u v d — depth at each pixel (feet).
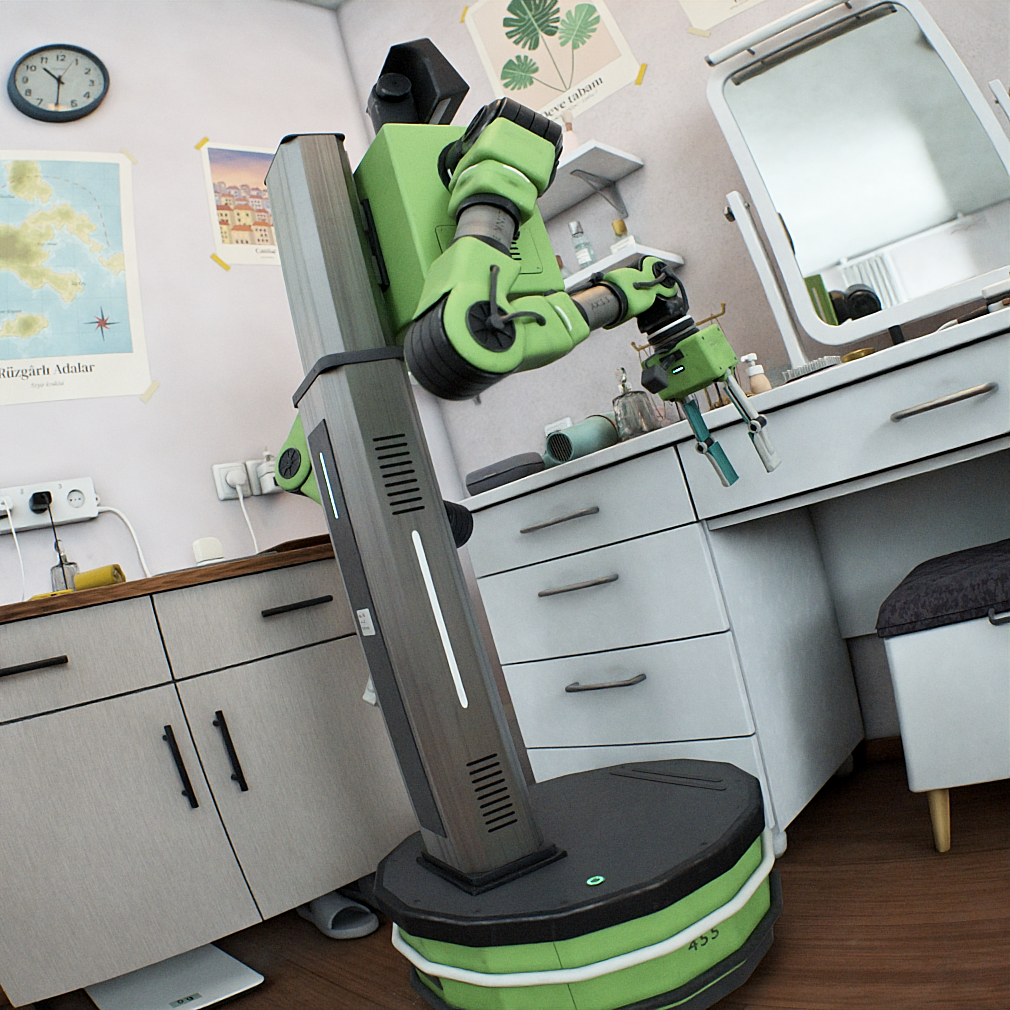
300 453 4.015
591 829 3.041
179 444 5.209
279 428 5.849
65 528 4.458
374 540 2.794
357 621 3.038
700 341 2.884
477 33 6.112
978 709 2.883
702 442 3.173
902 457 2.980
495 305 2.272
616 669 4.183
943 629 2.982
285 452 4.077
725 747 3.764
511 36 5.862
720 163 4.867
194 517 5.169
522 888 2.580
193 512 5.172
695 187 5.038
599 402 5.907
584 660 4.328
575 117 5.600
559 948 2.325
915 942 2.422
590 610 4.252
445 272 2.344
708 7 4.599
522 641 4.633
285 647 4.177
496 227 2.475
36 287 4.575
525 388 6.382
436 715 2.736
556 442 4.211
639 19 5.010
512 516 4.546
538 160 2.620
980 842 2.991
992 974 1.943
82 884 2.950
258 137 6.306
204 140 5.862
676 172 5.114
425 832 2.990
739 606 3.811
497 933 2.340
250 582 4.129
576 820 3.205
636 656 4.081
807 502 3.393
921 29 3.277
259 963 3.801
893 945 2.475
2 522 4.042
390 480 2.827
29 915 2.685
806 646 4.275
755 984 2.591
